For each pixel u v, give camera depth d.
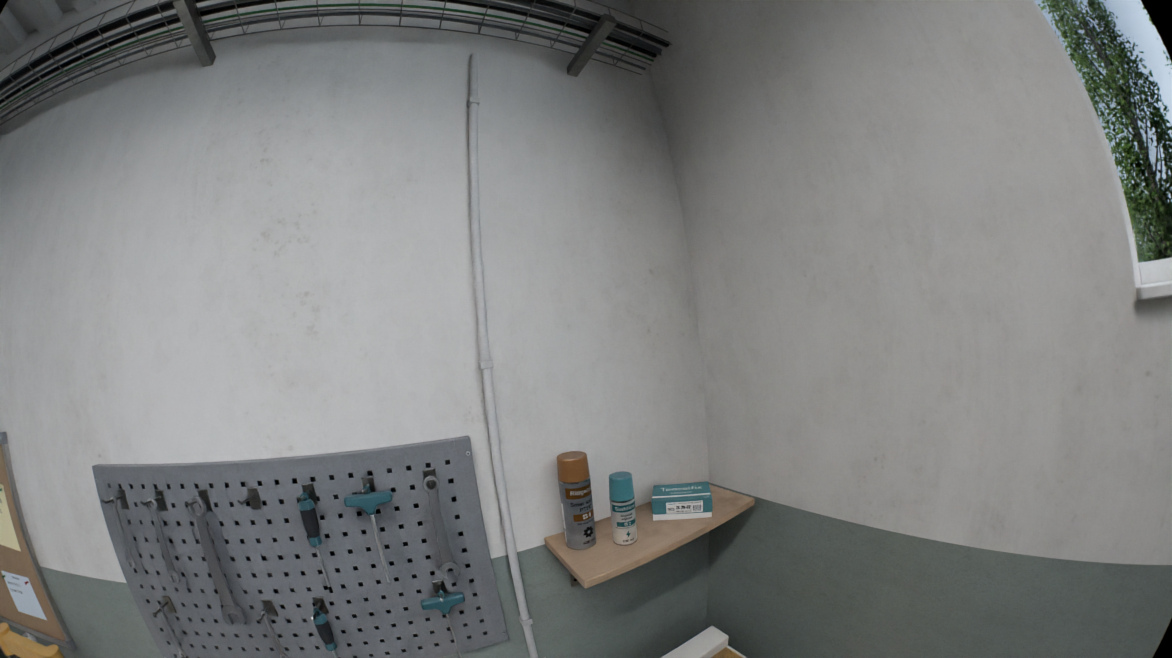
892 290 0.485
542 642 0.697
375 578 0.539
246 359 0.491
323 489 0.520
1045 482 0.207
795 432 0.698
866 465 0.537
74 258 0.261
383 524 0.563
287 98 0.522
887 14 0.336
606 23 0.655
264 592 0.427
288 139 0.530
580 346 0.800
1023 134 0.203
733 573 0.852
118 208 0.327
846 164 0.525
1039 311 0.237
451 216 0.689
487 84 0.737
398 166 0.641
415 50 0.656
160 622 0.274
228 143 0.464
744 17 0.630
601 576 0.562
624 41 0.768
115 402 0.326
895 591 0.430
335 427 0.563
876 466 0.517
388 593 0.545
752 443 0.812
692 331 0.956
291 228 0.540
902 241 0.454
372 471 0.566
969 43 0.225
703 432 0.953
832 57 0.478
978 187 0.304
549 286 0.776
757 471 0.797
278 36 0.492
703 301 0.941
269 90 0.499
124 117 0.300
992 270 0.308
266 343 0.512
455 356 0.677
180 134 0.398
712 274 0.901
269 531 0.458
